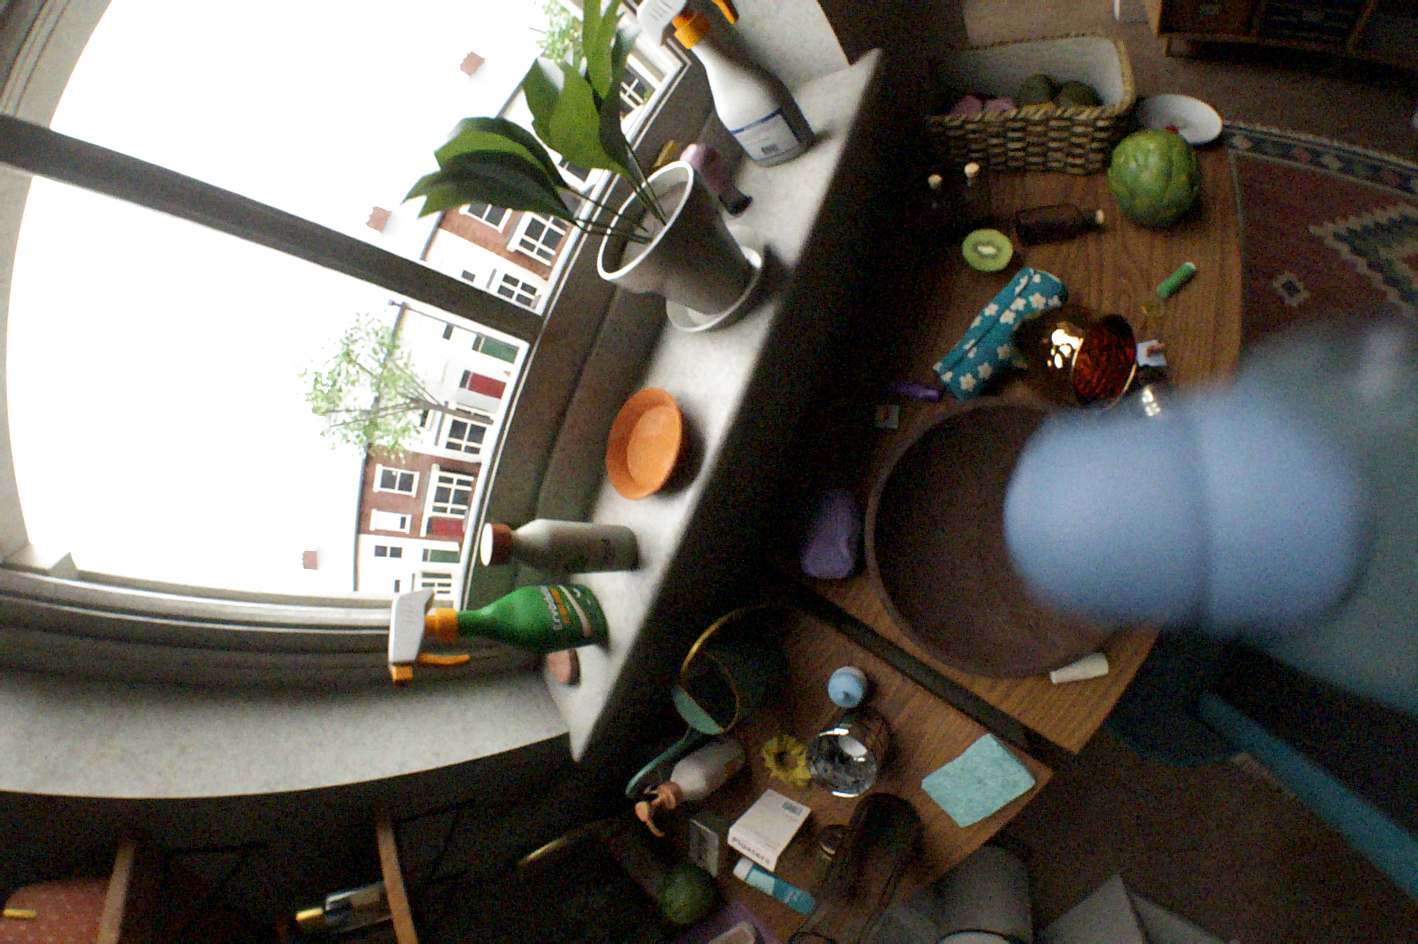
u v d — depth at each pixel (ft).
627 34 0.305
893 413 1.180
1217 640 0.682
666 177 0.813
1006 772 0.601
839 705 0.996
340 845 0.527
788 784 1.055
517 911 1.091
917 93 0.908
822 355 1.409
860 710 0.992
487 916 0.980
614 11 0.305
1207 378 0.424
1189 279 0.446
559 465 1.233
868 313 1.327
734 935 0.872
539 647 0.948
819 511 1.184
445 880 0.996
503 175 0.485
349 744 0.657
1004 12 2.178
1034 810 1.417
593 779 1.575
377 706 0.848
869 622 1.090
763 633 1.325
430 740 0.857
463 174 0.441
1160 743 0.737
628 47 0.320
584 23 0.352
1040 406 0.683
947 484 0.959
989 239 0.884
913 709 0.912
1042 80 0.609
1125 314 0.621
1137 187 0.446
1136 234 0.566
